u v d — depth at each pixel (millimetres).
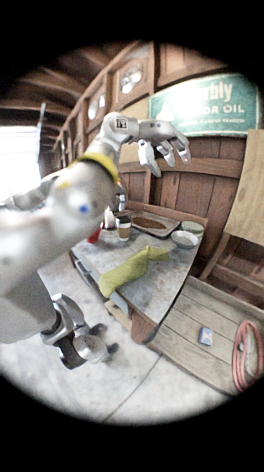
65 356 173
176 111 371
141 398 258
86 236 108
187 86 254
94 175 101
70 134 1296
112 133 135
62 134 1636
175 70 236
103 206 112
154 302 212
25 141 1325
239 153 327
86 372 387
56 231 77
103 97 648
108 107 672
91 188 96
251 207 330
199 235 481
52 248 74
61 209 81
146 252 344
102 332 688
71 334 241
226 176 403
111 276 270
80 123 1131
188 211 668
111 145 131
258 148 216
